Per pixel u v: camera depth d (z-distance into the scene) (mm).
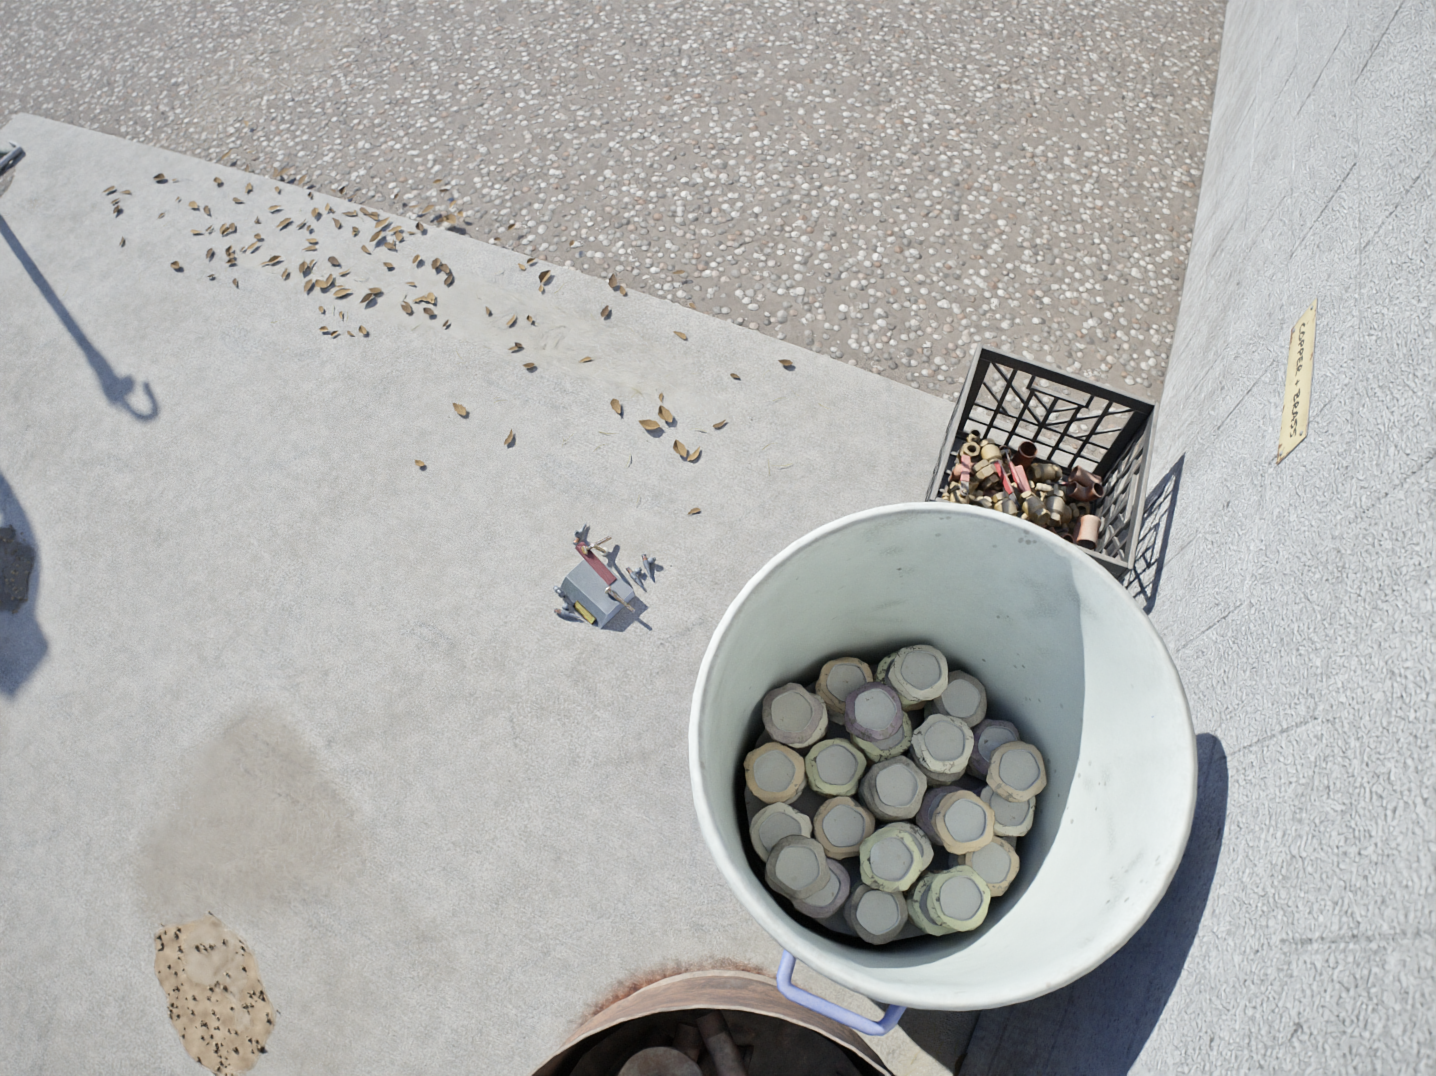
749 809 1107
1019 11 2376
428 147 2152
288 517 1644
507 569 1577
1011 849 1010
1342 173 1019
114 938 1278
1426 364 670
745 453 1671
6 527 1657
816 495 1624
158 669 1504
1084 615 874
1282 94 1449
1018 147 2078
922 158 2061
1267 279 1234
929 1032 1198
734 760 1080
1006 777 1021
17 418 1799
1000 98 2172
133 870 1333
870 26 2338
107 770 1415
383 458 1697
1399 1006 415
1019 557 889
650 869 1330
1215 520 1121
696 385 1748
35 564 1617
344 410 1756
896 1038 1197
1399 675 563
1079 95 2180
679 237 1956
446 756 1422
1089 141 2089
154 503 1672
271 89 2336
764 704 1088
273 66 2395
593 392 1749
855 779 1061
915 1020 1208
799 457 1663
